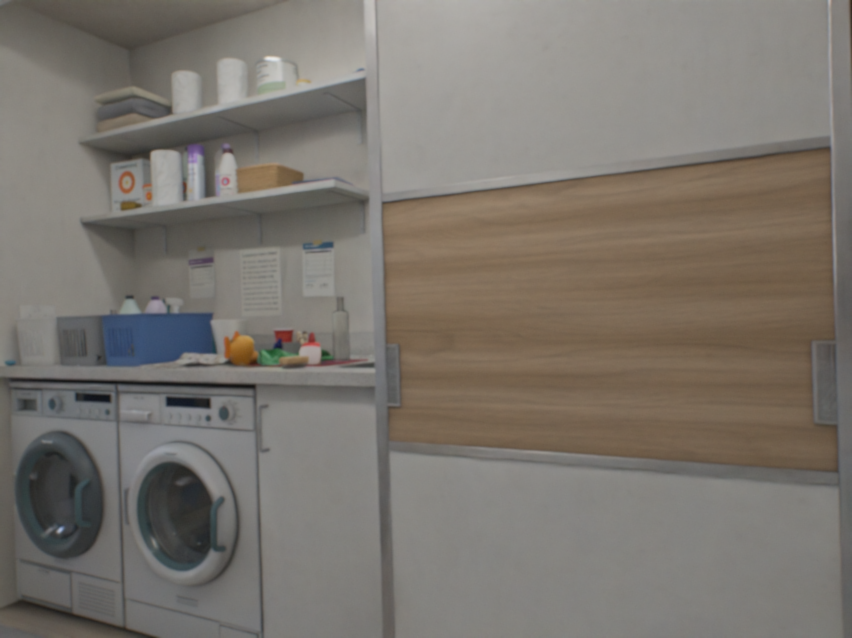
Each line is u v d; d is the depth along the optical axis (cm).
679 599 116.6
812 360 106.1
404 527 142.0
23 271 248.7
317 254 248.5
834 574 105.7
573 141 123.5
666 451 117.1
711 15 112.3
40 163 255.7
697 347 114.4
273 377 178.5
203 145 274.4
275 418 183.6
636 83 118.1
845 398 103.9
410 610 141.8
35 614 232.0
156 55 286.0
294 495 181.0
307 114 241.9
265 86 232.7
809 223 106.3
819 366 106.0
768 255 109.1
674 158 115.0
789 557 108.6
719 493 113.2
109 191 283.5
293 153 253.1
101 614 220.4
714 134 112.4
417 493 140.4
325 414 175.7
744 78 110.1
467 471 134.9
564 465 125.6
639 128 118.0
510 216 129.5
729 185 111.5
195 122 247.6
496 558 132.4
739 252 111.0
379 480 143.9
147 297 291.7
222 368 193.4
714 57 112.2
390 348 142.6
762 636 110.7
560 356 125.5
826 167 105.0
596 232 121.9
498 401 131.5
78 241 269.7
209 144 272.9
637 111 118.1
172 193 253.5
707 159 112.6
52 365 234.7
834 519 105.5
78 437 223.7
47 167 258.3
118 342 216.9
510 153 129.3
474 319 133.5
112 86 286.0
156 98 268.0
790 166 107.3
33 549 236.5
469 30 132.7
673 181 115.6
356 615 172.5
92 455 221.8
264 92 233.0
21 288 247.8
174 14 261.2
